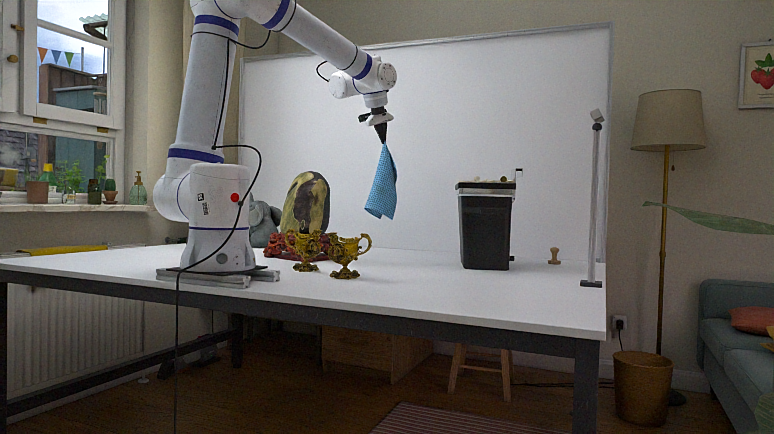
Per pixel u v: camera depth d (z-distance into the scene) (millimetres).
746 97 2577
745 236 2598
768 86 2540
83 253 1988
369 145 2583
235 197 1381
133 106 2712
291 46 3642
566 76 2221
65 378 2195
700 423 2286
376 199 2120
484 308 1154
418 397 2500
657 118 2462
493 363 3064
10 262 1684
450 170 2425
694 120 2424
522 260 2165
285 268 1720
